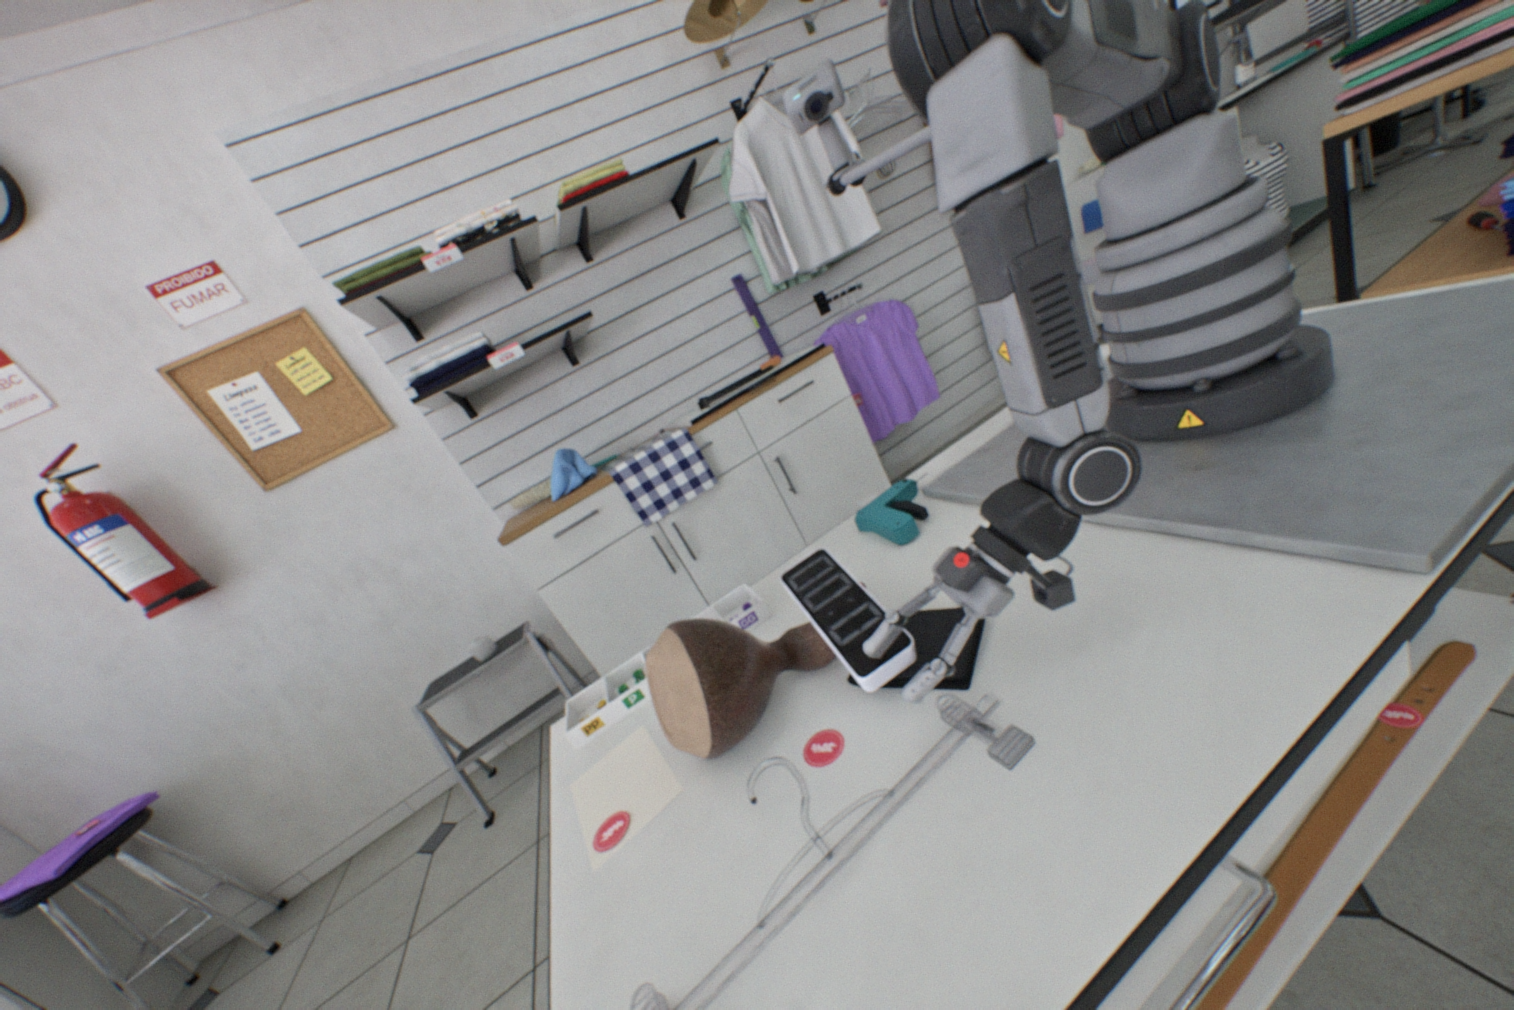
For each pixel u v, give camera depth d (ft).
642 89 6.305
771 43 6.795
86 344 4.910
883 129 7.619
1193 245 1.650
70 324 4.852
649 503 5.649
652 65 6.307
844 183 2.953
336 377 5.635
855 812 1.259
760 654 1.643
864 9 7.196
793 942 1.068
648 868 1.410
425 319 5.828
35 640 5.079
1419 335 1.739
